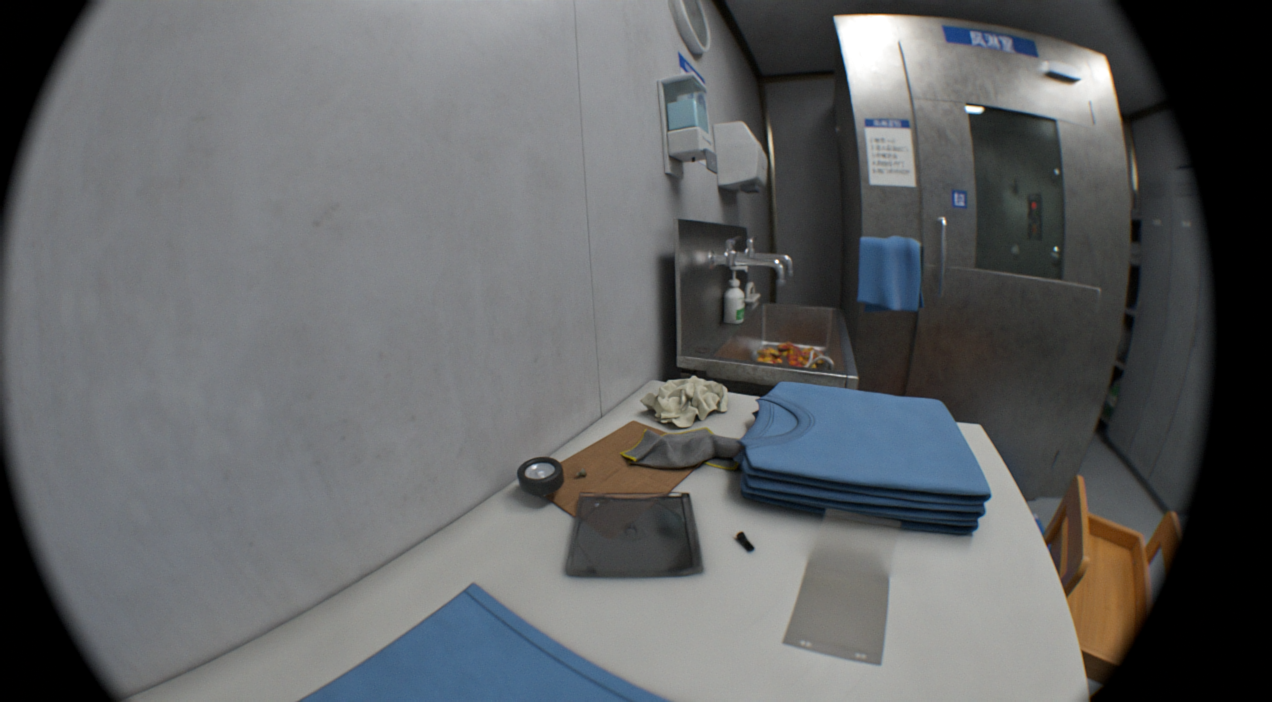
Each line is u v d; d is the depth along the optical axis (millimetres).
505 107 406
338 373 279
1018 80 505
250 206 190
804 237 2279
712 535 353
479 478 435
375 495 310
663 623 250
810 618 221
